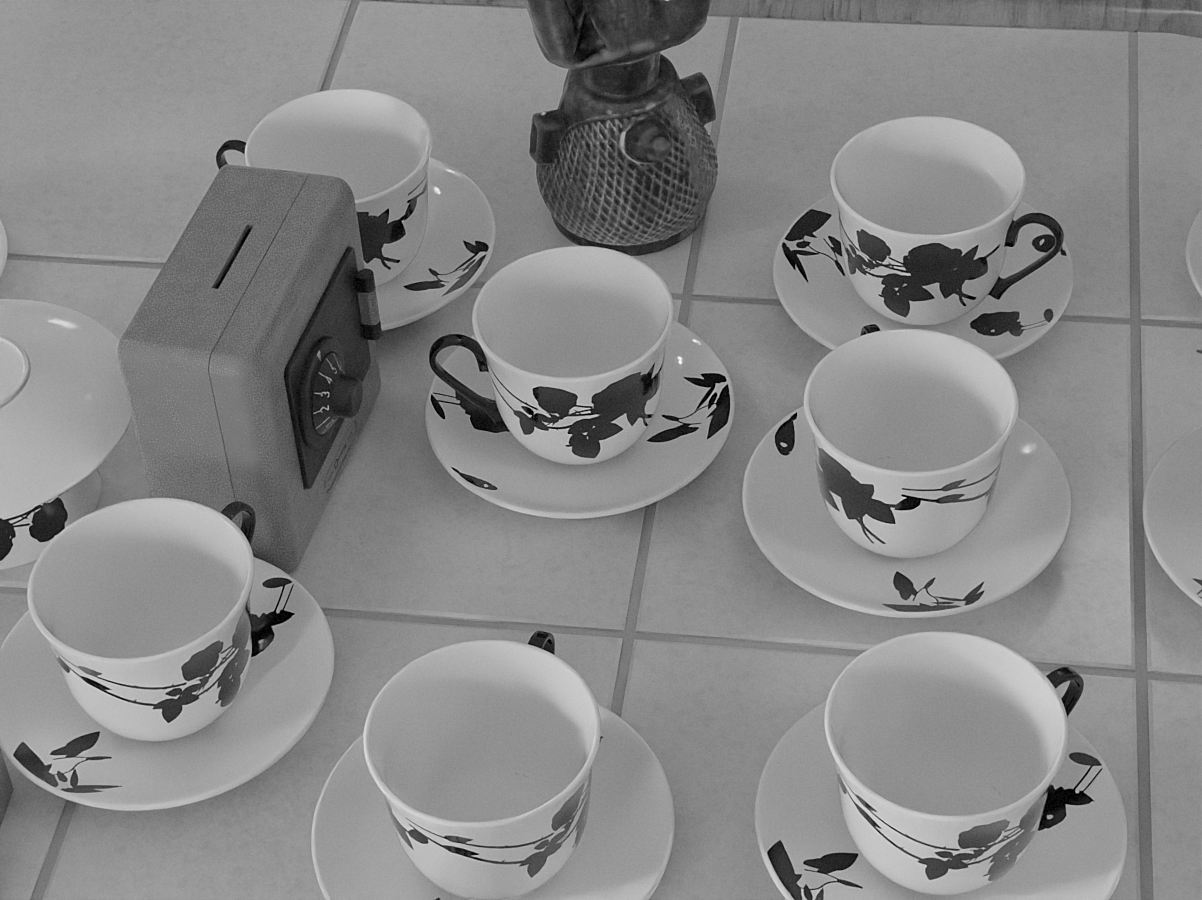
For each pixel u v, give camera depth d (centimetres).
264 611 101.3
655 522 105.5
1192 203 118.5
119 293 117.4
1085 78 125.6
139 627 100.4
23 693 98.5
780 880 90.0
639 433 105.9
